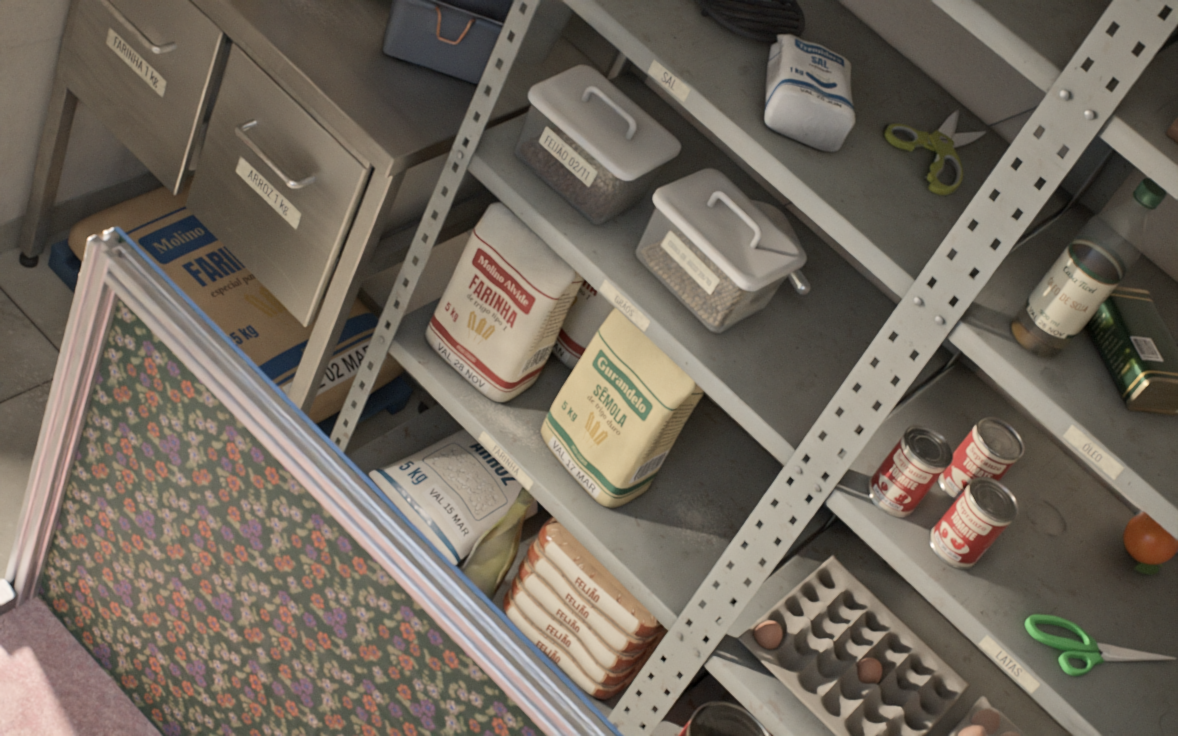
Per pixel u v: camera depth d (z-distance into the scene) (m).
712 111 2.289
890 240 2.231
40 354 3.247
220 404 1.651
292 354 3.243
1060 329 2.143
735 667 2.663
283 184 2.769
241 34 2.681
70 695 1.951
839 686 2.666
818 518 2.959
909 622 2.874
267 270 2.875
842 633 2.745
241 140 2.726
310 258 2.794
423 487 3.105
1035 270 2.315
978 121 2.527
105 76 2.957
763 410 2.447
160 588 1.844
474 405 2.827
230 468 1.681
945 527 2.365
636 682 2.788
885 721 2.675
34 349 3.249
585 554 2.901
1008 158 2.042
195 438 1.698
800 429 2.450
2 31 2.937
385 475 3.119
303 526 1.643
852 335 2.644
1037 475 2.587
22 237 3.339
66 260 3.355
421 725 1.646
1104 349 2.219
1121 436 2.136
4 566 2.915
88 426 1.811
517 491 3.173
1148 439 2.153
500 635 1.505
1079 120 1.970
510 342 2.756
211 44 2.753
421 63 2.745
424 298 3.464
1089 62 2.010
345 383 3.285
